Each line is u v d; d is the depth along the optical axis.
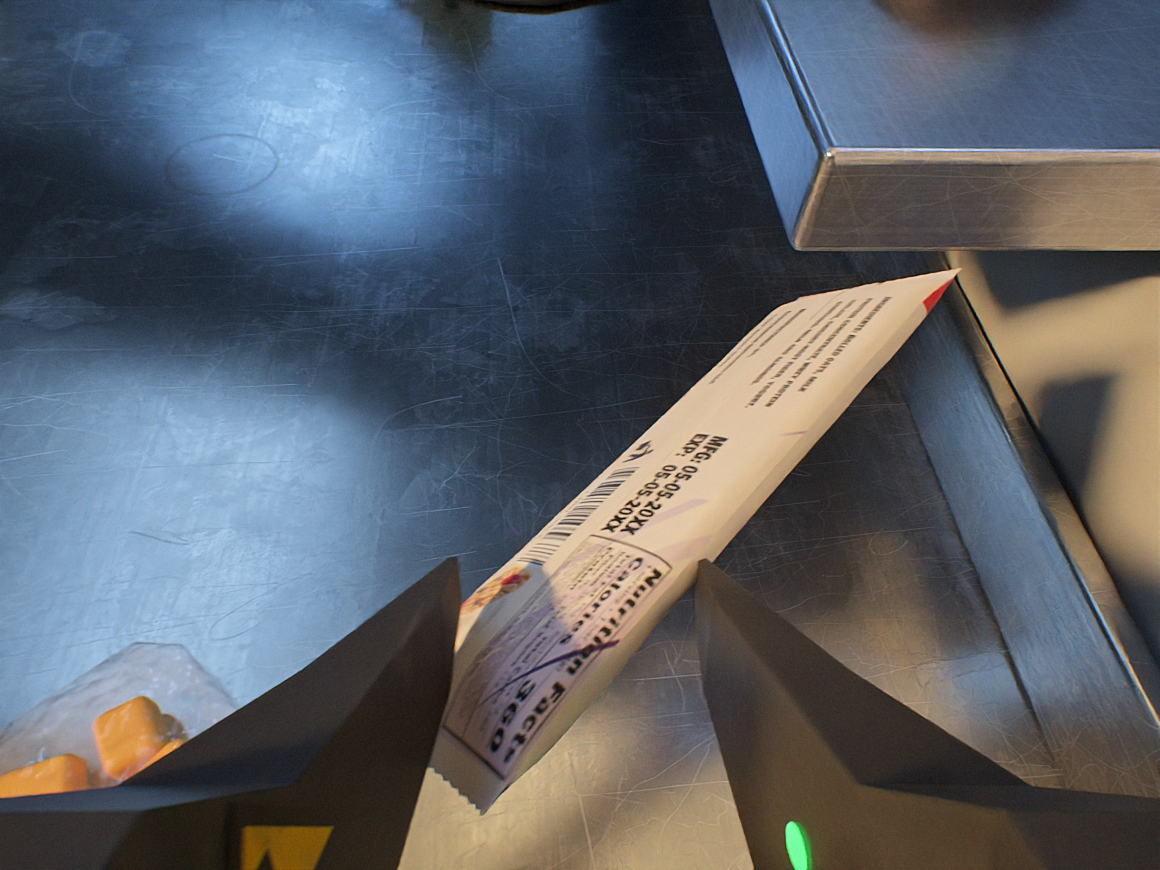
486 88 0.590
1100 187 0.214
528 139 0.551
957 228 0.223
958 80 0.225
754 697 0.094
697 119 0.579
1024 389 0.345
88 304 0.427
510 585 0.132
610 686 0.312
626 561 0.121
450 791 0.285
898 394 0.419
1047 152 0.206
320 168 0.516
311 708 0.081
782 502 0.372
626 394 0.409
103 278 0.440
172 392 0.393
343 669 0.088
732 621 0.101
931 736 0.077
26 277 0.437
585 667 0.110
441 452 0.379
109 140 0.521
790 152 0.225
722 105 0.593
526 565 0.135
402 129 0.549
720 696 0.108
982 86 0.224
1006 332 0.357
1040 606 0.309
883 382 0.424
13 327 0.414
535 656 0.112
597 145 0.551
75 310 0.424
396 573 0.338
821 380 0.144
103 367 0.400
